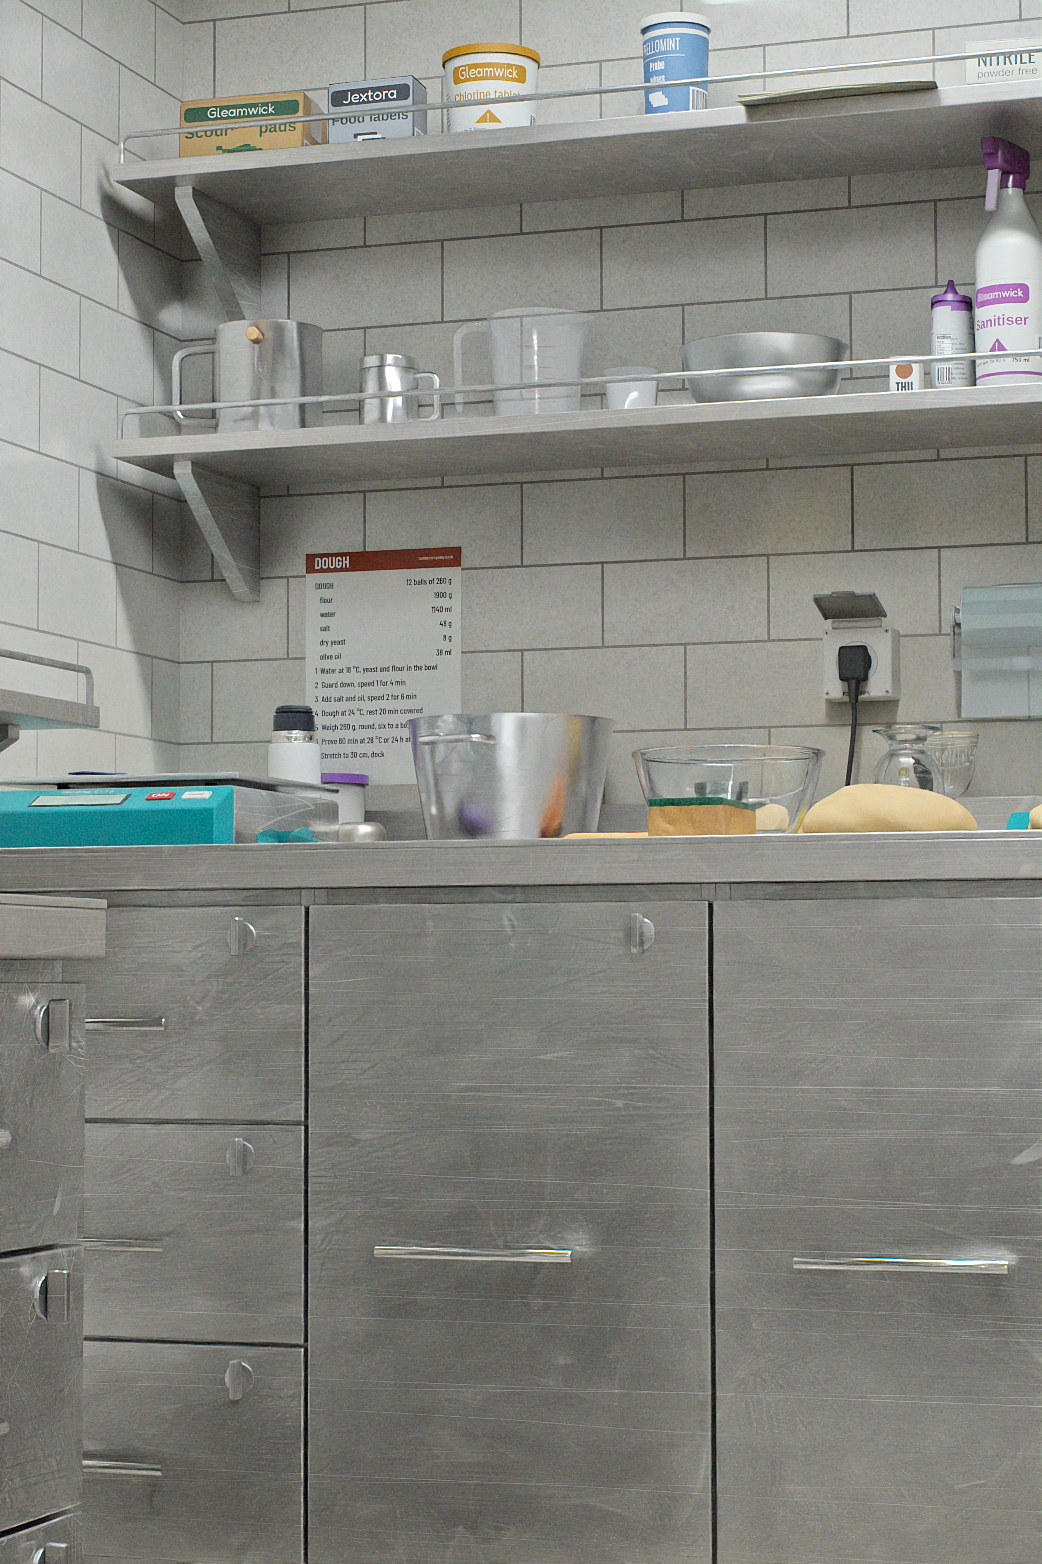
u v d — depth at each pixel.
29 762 3.695
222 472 3.964
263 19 4.120
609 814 3.890
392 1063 3.236
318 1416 3.239
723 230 3.906
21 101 3.714
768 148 3.730
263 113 3.934
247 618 4.076
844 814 3.235
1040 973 3.034
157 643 4.038
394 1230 3.225
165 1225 3.305
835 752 3.822
